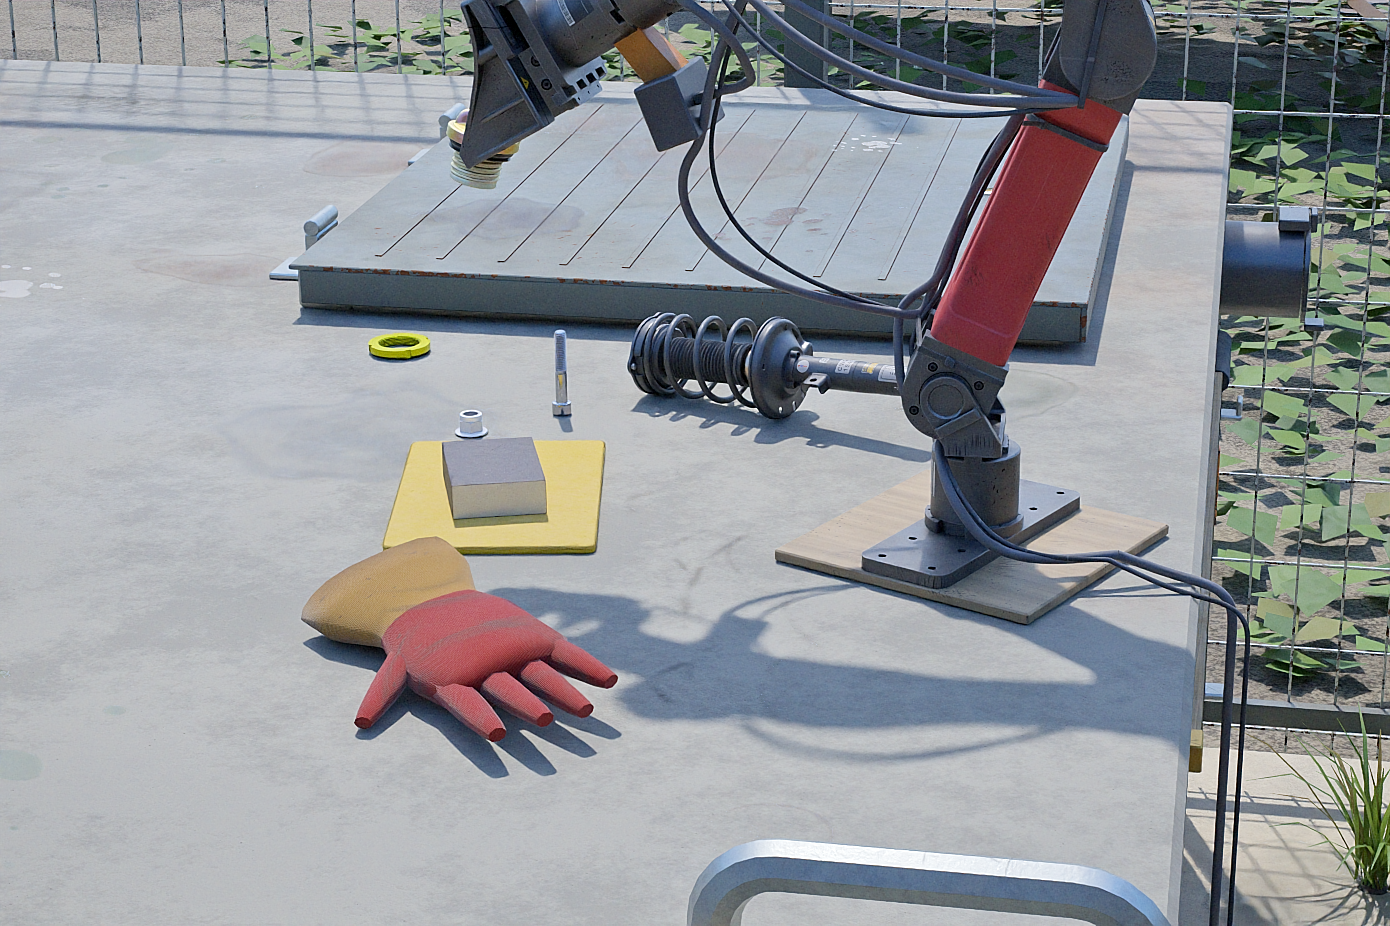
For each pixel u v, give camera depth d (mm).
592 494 2081
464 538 1998
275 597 1912
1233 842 1952
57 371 2393
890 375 2185
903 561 1915
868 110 3114
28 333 2498
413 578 1824
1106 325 2499
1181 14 3460
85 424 2260
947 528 1962
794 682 1773
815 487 2110
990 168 1929
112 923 1487
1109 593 1909
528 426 2248
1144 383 2341
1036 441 2205
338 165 3089
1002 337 1902
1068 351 2427
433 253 2563
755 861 1385
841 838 1572
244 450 2198
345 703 1748
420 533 2007
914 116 3083
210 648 1831
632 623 1865
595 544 1991
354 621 1807
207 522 2049
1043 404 2291
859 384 2200
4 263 2718
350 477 2138
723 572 1949
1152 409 2277
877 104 1755
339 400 2314
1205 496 2102
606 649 1824
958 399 1912
